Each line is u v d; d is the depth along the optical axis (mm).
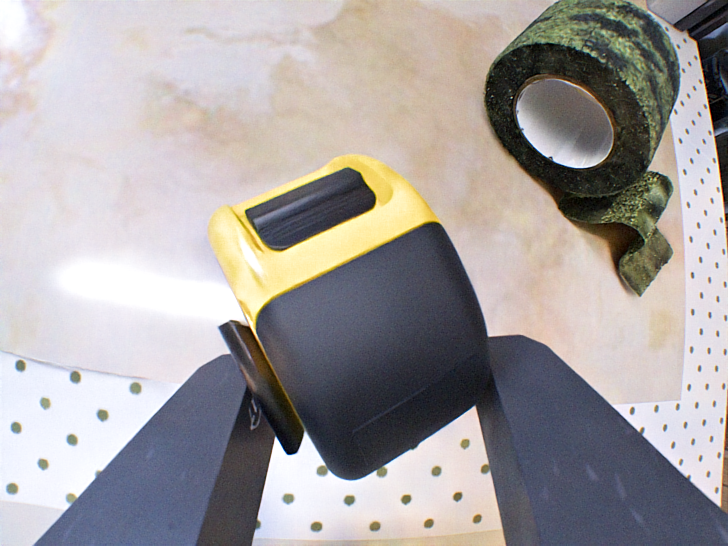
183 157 137
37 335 117
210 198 138
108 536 59
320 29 157
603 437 68
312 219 80
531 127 159
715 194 225
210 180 139
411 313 74
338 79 156
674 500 54
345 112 155
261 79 148
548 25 124
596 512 55
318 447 76
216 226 81
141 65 136
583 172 150
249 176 143
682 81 232
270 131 147
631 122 117
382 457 81
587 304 176
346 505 140
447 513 149
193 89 141
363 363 71
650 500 55
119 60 134
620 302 182
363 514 141
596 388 172
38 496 111
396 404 75
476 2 182
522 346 95
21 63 123
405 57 166
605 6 121
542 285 170
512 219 169
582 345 172
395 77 163
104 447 121
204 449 78
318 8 158
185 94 140
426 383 77
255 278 70
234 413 86
